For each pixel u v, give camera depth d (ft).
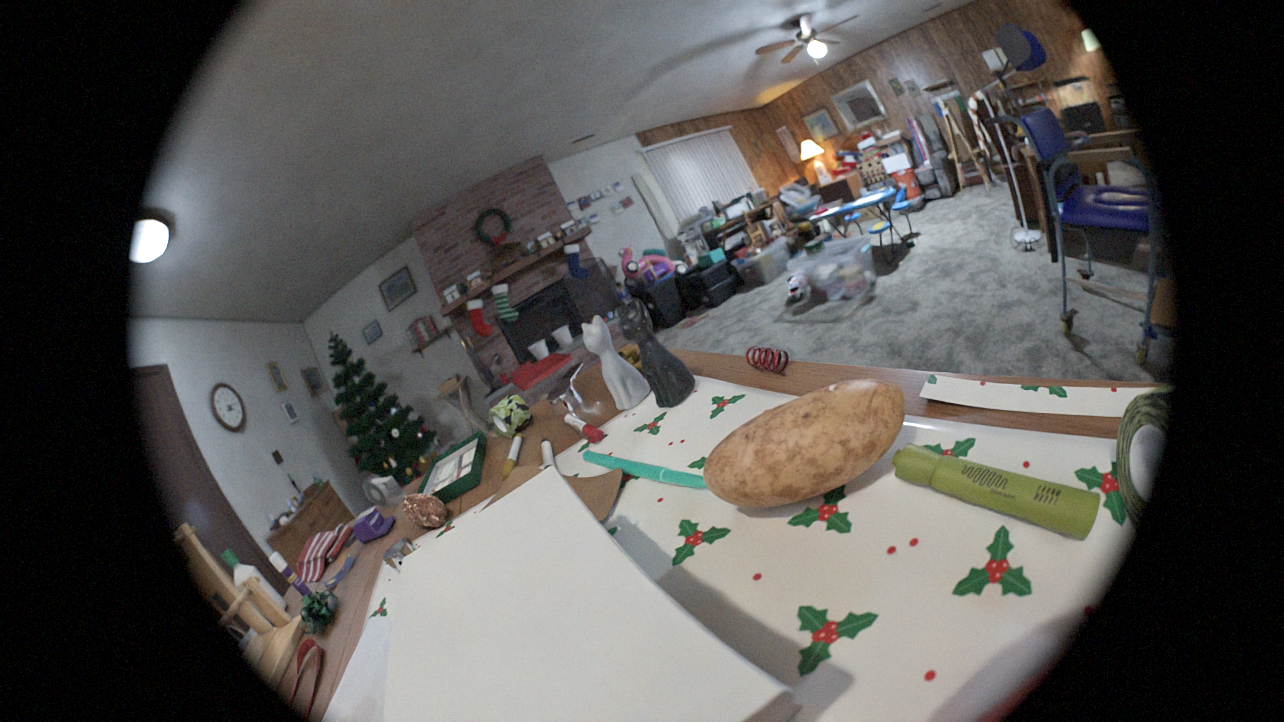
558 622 0.268
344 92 2.649
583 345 11.564
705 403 1.110
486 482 1.273
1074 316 1.752
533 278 11.669
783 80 13.664
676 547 0.591
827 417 0.481
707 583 0.469
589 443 1.230
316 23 1.103
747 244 13.622
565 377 1.821
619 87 9.082
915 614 0.205
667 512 0.709
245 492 2.276
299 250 5.089
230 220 2.041
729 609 0.394
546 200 11.808
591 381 1.960
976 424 0.399
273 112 1.600
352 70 2.383
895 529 0.361
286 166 2.713
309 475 5.190
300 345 7.659
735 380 1.156
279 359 5.894
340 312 9.327
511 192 11.243
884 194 7.463
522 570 0.379
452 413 11.516
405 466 7.219
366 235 7.869
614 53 6.798
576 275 11.478
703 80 11.002
